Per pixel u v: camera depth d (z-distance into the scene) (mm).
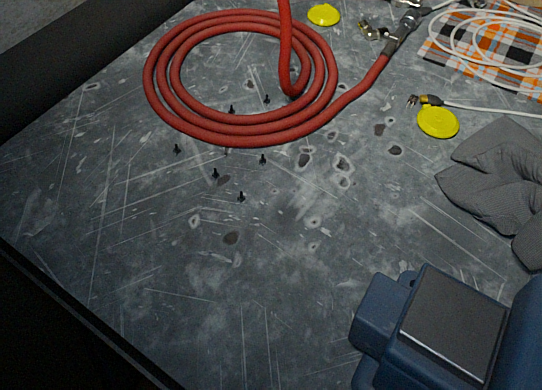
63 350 965
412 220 558
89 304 491
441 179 594
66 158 622
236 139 626
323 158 621
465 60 754
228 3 867
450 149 631
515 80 722
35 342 882
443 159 620
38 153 628
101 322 485
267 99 684
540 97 697
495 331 374
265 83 720
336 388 438
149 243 538
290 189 588
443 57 760
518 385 317
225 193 584
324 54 752
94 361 901
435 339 370
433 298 392
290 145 637
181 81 724
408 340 372
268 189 588
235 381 442
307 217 561
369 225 554
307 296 496
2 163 617
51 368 953
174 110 670
